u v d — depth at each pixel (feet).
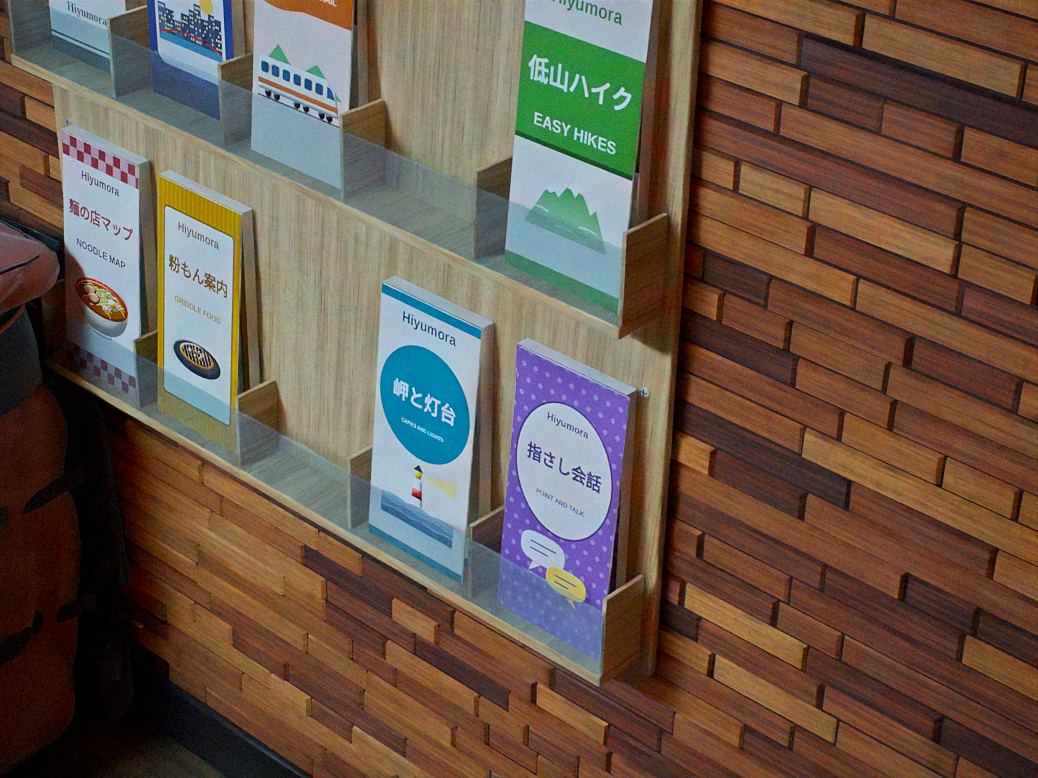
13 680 6.172
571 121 4.382
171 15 5.235
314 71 4.881
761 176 4.239
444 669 5.622
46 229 6.161
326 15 4.798
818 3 3.980
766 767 4.887
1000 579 4.197
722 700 4.902
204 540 6.198
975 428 4.097
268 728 6.342
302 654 6.065
